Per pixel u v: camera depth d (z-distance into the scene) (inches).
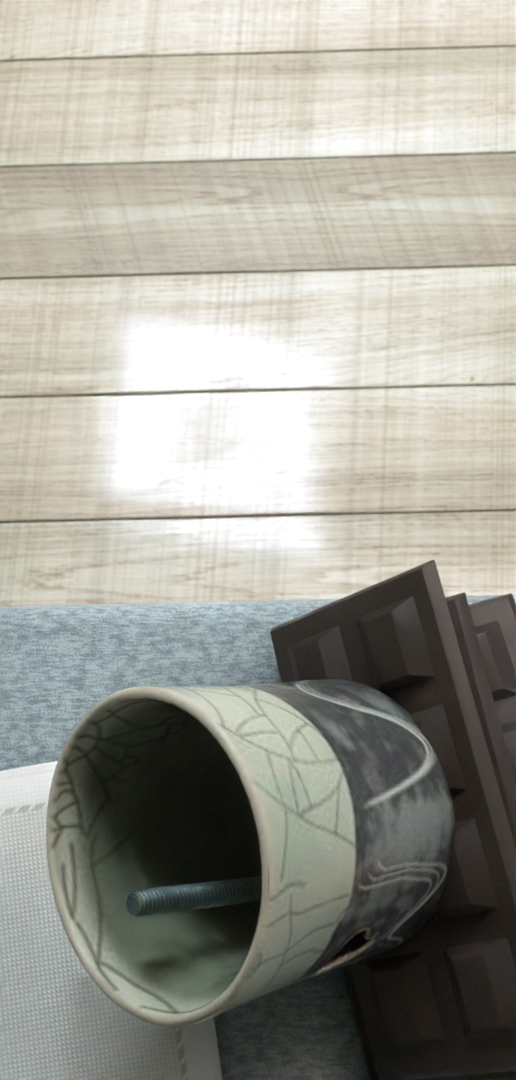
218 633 15.59
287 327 55.25
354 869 11.72
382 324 55.20
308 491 53.22
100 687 15.44
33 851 14.77
